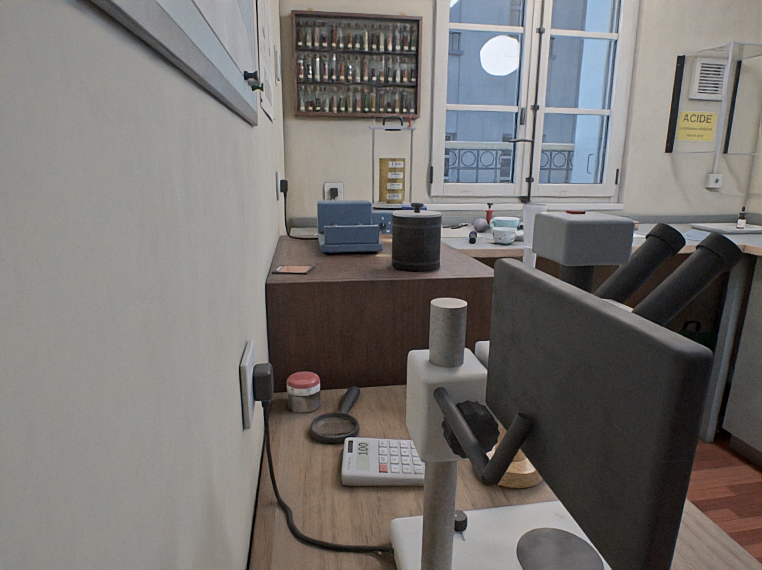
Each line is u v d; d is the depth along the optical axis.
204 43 0.364
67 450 0.157
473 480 0.704
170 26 0.269
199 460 0.345
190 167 0.346
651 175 2.440
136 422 0.222
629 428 0.199
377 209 1.824
